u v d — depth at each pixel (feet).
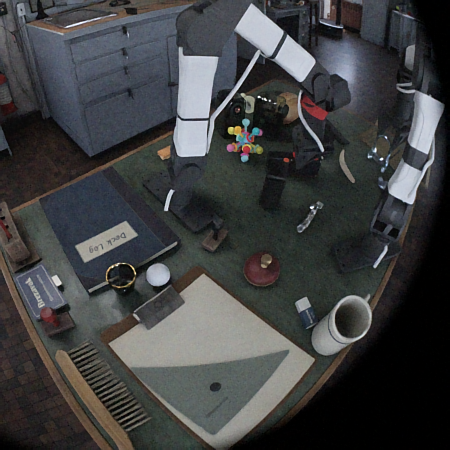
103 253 1.768
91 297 1.584
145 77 7.040
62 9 8.483
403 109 1.548
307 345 1.039
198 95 1.582
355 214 1.651
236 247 1.721
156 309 1.417
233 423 0.787
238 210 1.972
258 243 1.706
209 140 1.787
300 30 11.592
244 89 9.524
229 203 2.042
